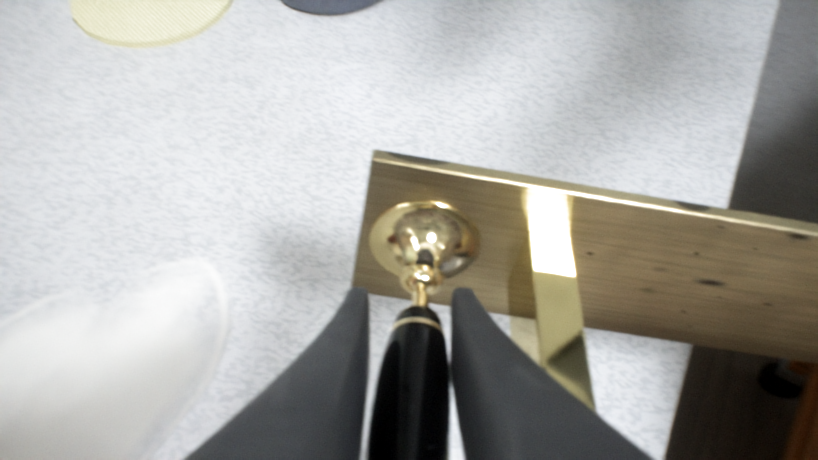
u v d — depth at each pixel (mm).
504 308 149
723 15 323
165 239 239
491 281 143
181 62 295
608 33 313
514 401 69
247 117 276
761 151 1022
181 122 273
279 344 216
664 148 270
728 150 270
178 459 193
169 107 278
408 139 270
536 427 63
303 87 287
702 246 132
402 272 127
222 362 211
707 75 297
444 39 308
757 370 1208
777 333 149
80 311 221
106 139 267
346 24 313
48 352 212
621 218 128
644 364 214
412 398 99
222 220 244
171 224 243
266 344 215
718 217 126
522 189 124
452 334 111
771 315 145
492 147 269
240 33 308
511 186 124
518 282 133
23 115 274
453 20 317
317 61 297
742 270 135
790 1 844
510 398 69
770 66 918
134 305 223
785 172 1031
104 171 257
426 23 315
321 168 260
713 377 1199
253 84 288
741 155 1043
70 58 295
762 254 132
